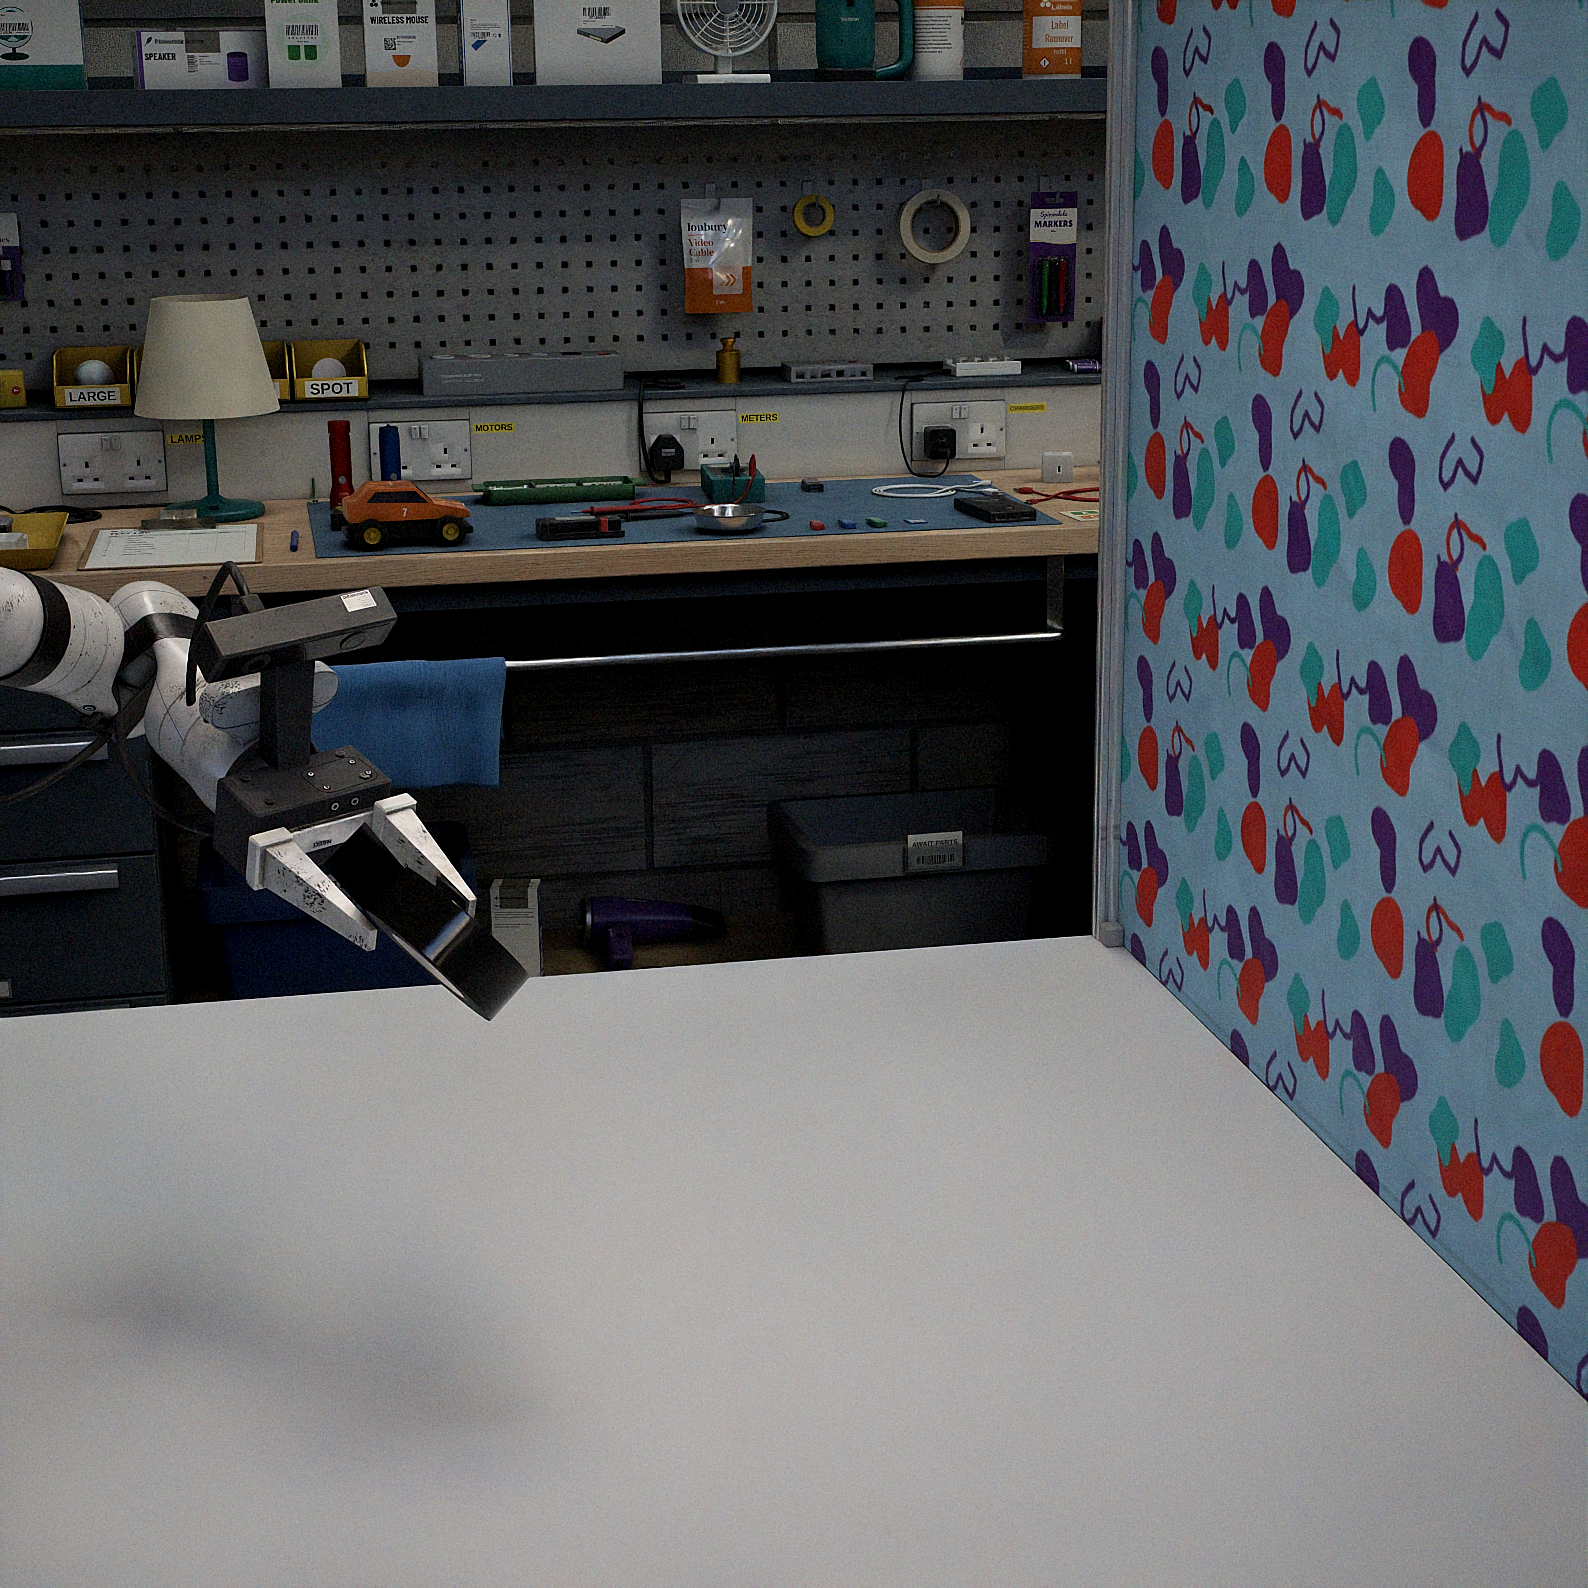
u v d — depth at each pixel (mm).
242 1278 1736
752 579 3577
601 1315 1678
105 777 3446
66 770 1696
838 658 4357
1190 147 2080
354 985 3897
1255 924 2046
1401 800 1763
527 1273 1738
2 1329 1670
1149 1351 1623
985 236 4177
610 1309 1686
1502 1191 1652
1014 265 4199
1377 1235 1780
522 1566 1398
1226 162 2005
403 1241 1788
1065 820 4128
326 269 3987
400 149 3965
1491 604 1615
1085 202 4196
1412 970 1763
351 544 3506
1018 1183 1869
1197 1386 1579
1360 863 1838
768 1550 1410
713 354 4138
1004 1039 2147
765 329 4144
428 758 3475
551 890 4359
